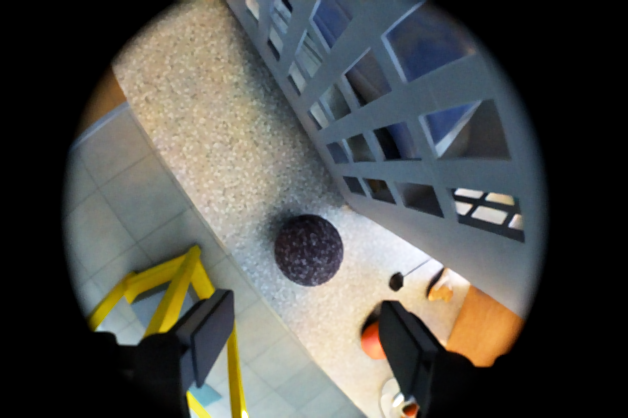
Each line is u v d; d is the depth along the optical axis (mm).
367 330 277
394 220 164
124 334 949
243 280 1140
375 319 300
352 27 82
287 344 1275
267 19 141
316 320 265
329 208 254
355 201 222
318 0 88
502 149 276
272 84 216
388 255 294
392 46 168
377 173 145
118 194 893
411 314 89
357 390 307
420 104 79
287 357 1286
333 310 272
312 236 182
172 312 478
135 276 838
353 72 155
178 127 191
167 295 542
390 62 78
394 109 93
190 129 195
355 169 173
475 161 71
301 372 1336
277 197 231
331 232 193
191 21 180
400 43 169
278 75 197
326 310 269
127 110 865
